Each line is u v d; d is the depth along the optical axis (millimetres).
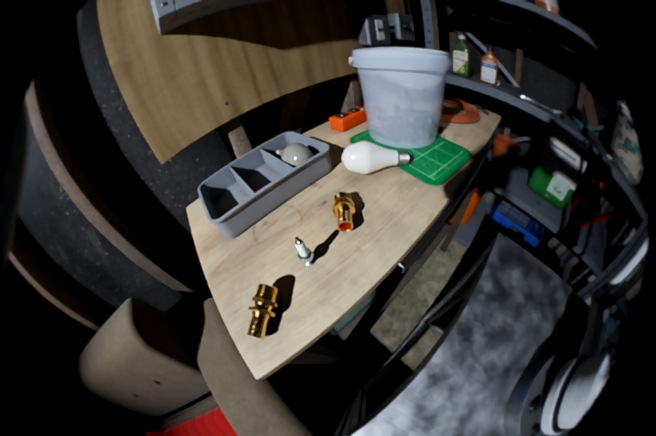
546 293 190
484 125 410
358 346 858
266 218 313
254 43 289
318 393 618
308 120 607
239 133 413
